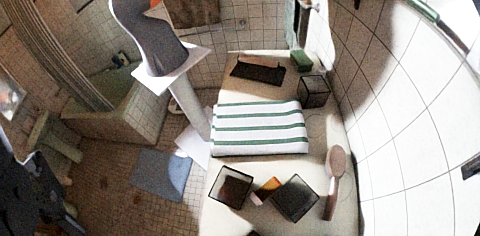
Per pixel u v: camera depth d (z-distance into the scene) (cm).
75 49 120.5
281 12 93.9
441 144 7.9
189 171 124.5
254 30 110.5
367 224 22.8
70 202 113.2
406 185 14.4
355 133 35.4
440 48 6.3
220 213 35.0
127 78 155.7
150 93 135.3
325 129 42.3
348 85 38.6
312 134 42.3
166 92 163.2
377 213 20.6
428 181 9.4
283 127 43.0
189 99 89.4
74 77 65.6
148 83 64.0
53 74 62.8
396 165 18.2
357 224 25.9
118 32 111.5
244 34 114.7
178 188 116.4
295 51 57.8
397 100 18.8
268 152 40.4
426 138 11.3
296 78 55.0
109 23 101.6
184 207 108.4
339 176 31.5
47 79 106.7
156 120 146.0
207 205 36.5
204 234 32.4
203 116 109.1
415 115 14.1
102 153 148.8
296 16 71.3
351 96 37.3
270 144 40.8
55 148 111.3
